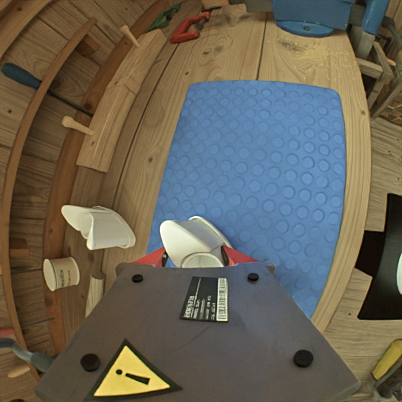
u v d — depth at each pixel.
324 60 0.178
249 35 0.237
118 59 0.342
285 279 0.167
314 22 0.165
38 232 0.289
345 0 0.083
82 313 0.297
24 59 0.148
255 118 0.209
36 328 0.251
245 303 0.058
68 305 0.325
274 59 0.212
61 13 0.151
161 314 0.052
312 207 0.169
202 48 0.272
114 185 0.292
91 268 0.293
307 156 0.178
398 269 0.129
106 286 0.271
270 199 0.189
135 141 0.288
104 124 0.269
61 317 0.329
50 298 0.301
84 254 0.306
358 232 0.144
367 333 0.545
